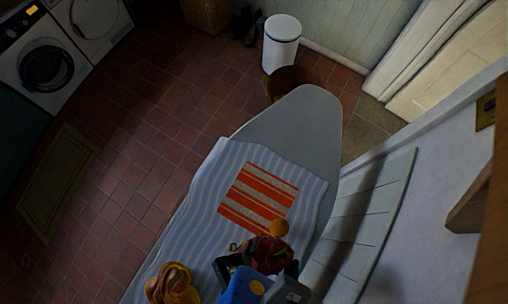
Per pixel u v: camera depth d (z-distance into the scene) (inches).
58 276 49.58
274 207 22.79
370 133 63.30
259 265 12.69
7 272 48.84
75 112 65.72
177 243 21.77
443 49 37.99
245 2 69.79
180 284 18.90
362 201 26.67
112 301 48.76
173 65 70.61
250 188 23.39
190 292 19.15
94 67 71.38
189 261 21.24
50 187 57.45
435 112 17.85
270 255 12.58
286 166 24.25
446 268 9.42
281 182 23.58
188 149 61.70
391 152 26.08
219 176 23.93
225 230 22.23
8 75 42.93
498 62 11.08
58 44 52.71
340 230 28.25
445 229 11.26
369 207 23.90
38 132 61.36
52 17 47.37
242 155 24.63
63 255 51.70
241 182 23.58
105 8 58.89
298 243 21.81
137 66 70.82
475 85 12.61
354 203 28.83
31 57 43.12
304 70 56.51
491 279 2.58
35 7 40.90
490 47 31.08
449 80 43.03
